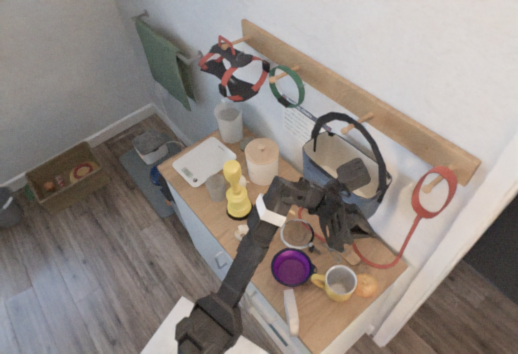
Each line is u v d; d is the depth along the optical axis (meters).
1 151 2.327
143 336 1.862
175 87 1.856
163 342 1.052
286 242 1.208
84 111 2.530
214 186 1.409
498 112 0.670
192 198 1.383
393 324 1.479
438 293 1.866
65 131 2.528
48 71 2.220
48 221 2.354
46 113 2.367
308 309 1.095
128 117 2.778
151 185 2.458
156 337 1.063
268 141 1.346
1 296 2.063
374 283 1.093
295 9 0.962
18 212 2.343
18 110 2.244
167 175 1.463
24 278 2.119
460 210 0.875
